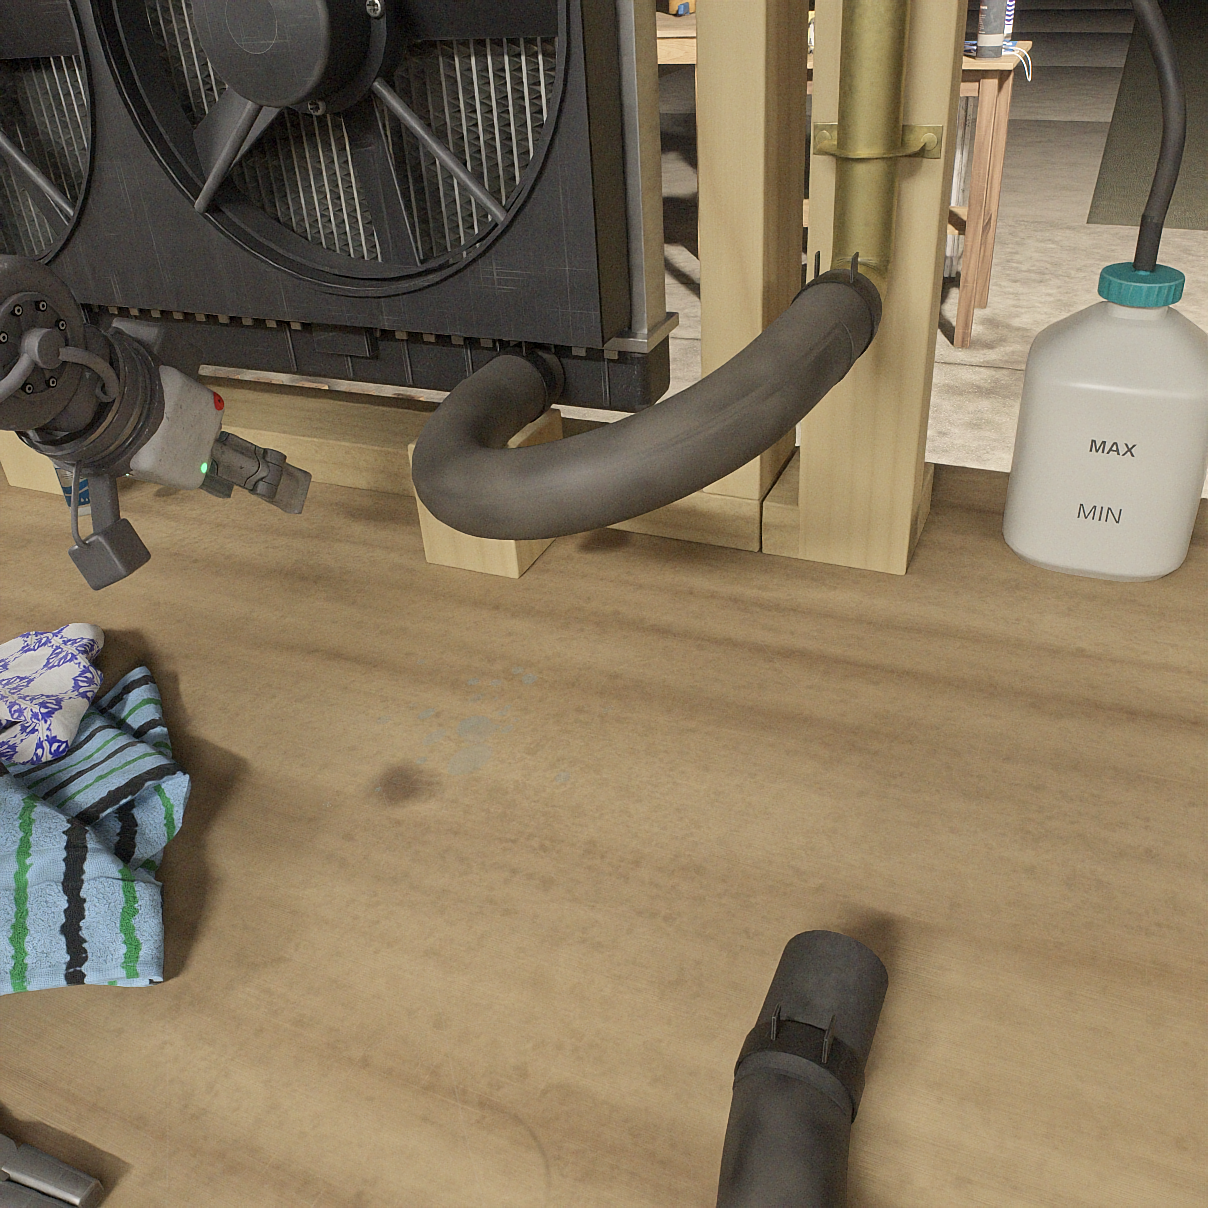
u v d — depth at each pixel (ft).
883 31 1.654
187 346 1.788
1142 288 1.975
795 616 2.153
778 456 2.385
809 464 2.206
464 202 2.052
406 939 1.531
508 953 1.500
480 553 2.334
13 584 2.448
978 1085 1.289
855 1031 1.233
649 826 1.691
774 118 1.951
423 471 1.663
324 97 1.850
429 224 2.131
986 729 1.833
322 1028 1.413
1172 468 2.023
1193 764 1.728
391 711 1.973
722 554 2.370
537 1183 1.222
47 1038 1.419
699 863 1.620
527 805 1.747
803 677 1.985
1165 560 2.134
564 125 1.721
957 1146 1.227
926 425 2.163
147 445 1.669
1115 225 14.037
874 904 1.533
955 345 10.616
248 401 2.962
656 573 2.320
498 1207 1.201
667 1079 1.323
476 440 1.726
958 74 1.808
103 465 1.665
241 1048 1.393
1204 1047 1.308
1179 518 2.086
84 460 1.646
